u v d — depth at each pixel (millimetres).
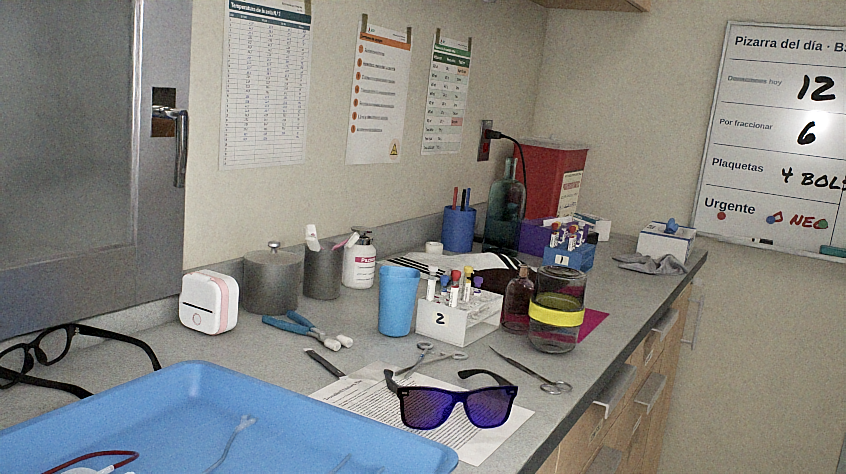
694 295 2159
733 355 2129
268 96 1184
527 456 783
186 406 804
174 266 918
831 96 1910
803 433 2066
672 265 1754
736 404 2143
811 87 1929
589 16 2197
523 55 2142
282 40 1188
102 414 718
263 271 1119
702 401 2189
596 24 2190
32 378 760
